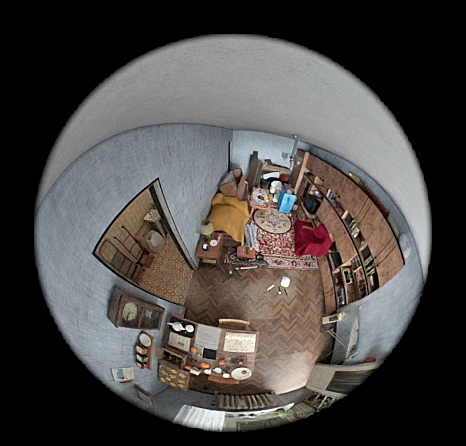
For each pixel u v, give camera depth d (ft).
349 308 3.685
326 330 4.183
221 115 2.374
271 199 14.078
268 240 9.880
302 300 6.288
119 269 4.988
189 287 6.964
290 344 4.202
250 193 15.026
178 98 0.626
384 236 1.754
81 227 0.654
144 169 2.155
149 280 6.864
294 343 4.192
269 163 14.820
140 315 1.791
